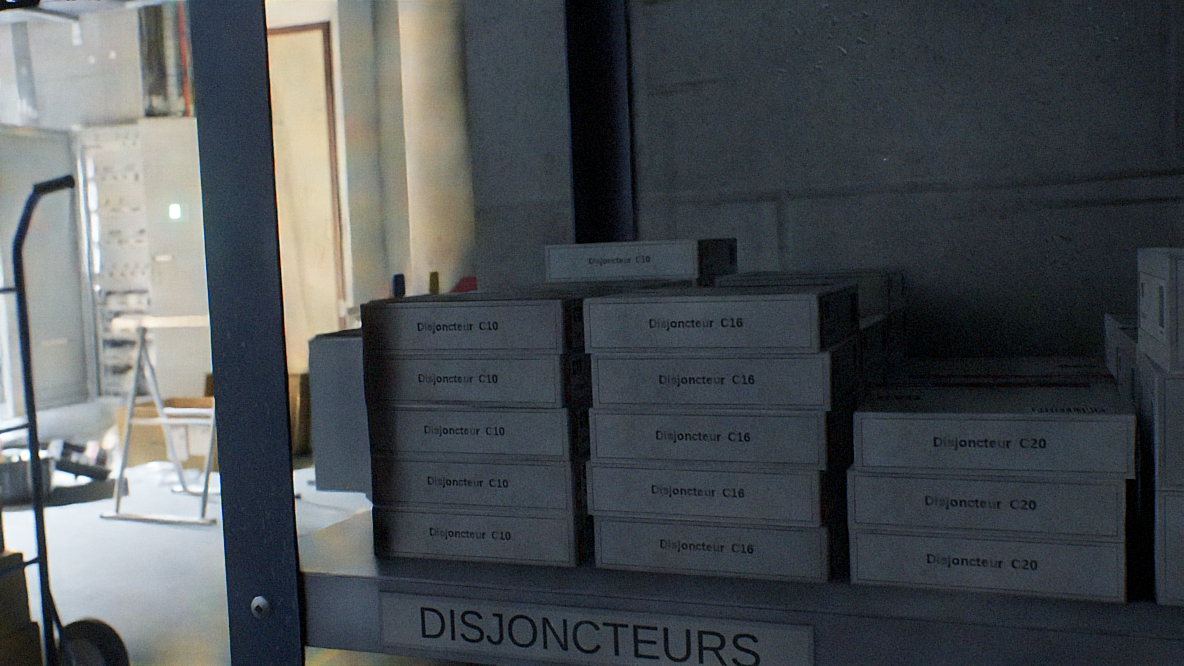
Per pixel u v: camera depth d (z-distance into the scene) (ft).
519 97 2.991
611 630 1.413
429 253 12.836
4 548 8.097
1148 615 1.258
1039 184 2.567
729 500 1.451
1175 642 1.195
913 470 1.362
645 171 2.887
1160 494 1.283
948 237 2.644
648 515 1.494
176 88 20.585
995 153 2.594
